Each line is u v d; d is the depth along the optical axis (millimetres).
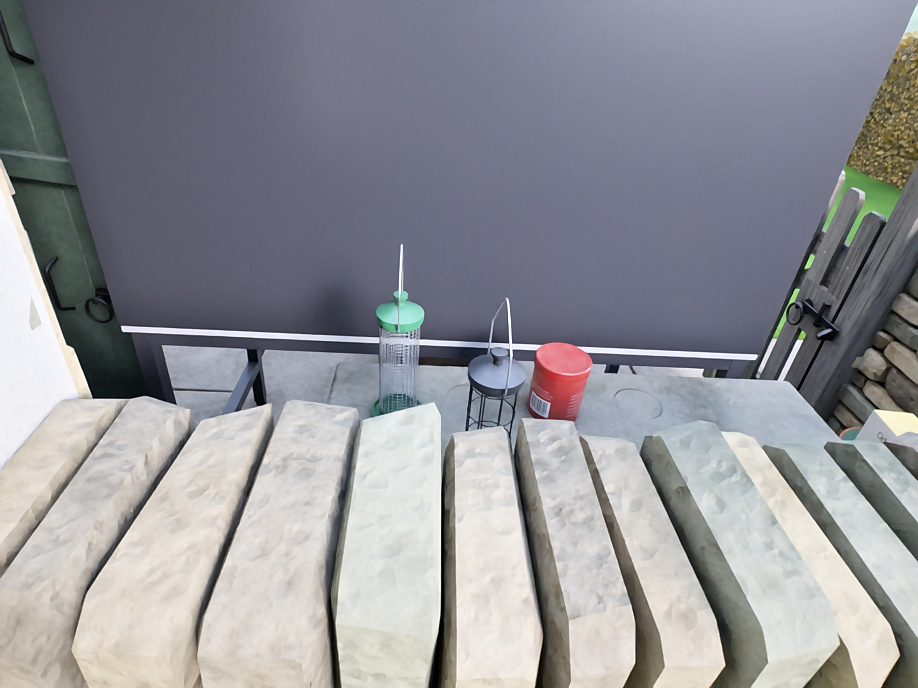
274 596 389
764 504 484
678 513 506
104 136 977
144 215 1056
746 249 1119
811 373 1780
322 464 500
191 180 1022
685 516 497
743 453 584
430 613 386
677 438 563
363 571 402
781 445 618
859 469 578
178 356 2428
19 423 486
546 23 896
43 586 375
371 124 975
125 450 494
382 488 475
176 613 380
